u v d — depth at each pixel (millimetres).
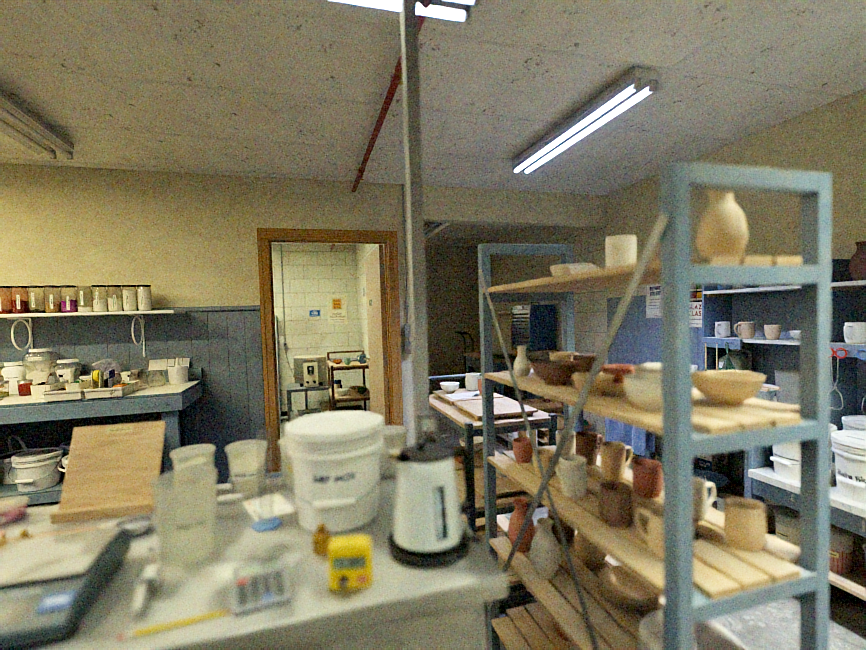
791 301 2623
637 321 3843
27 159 2846
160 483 2736
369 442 1100
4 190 2904
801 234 987
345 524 1080
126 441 1301
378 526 1103
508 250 1801
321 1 1414
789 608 2072
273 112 2310
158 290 3169
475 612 868
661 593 920
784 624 1969
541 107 2347
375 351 4130
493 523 1818
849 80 2163
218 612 785
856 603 2092
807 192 957
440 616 847
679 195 849
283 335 6367
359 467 1088
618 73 2033
